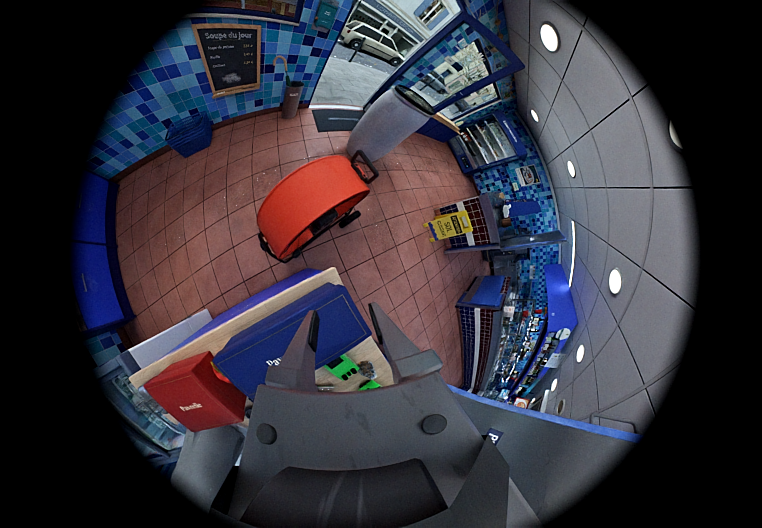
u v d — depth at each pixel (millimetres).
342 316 250
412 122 798
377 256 1474
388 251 1550
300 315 207
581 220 589
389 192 1610
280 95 521
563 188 924
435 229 1808
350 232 1330
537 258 2474
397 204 1662
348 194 547
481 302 1907
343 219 1132
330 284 324
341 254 1272
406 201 1747
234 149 553
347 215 1197
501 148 1935
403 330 1604
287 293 296
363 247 1395
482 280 2453
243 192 731
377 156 1311
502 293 1826
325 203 493
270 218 455
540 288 2502
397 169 1714
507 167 2303
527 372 1233
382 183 1563
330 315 238
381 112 740
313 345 66
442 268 2065
